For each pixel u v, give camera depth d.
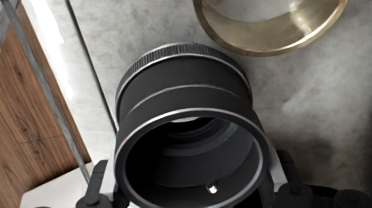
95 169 0.195
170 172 0.206
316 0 0.179
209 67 0.181
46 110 1.471
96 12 0.194
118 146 0.166
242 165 0.193
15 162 1.603
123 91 0.190
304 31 0.176
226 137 0.210
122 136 0.166
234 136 0.207
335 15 0.167
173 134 0.213
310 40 0.173
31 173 1.645
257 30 0.186
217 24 0.175
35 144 1.559
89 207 0.162
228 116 0.159
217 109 0.157
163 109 0.159
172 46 0.186
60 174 1.663
